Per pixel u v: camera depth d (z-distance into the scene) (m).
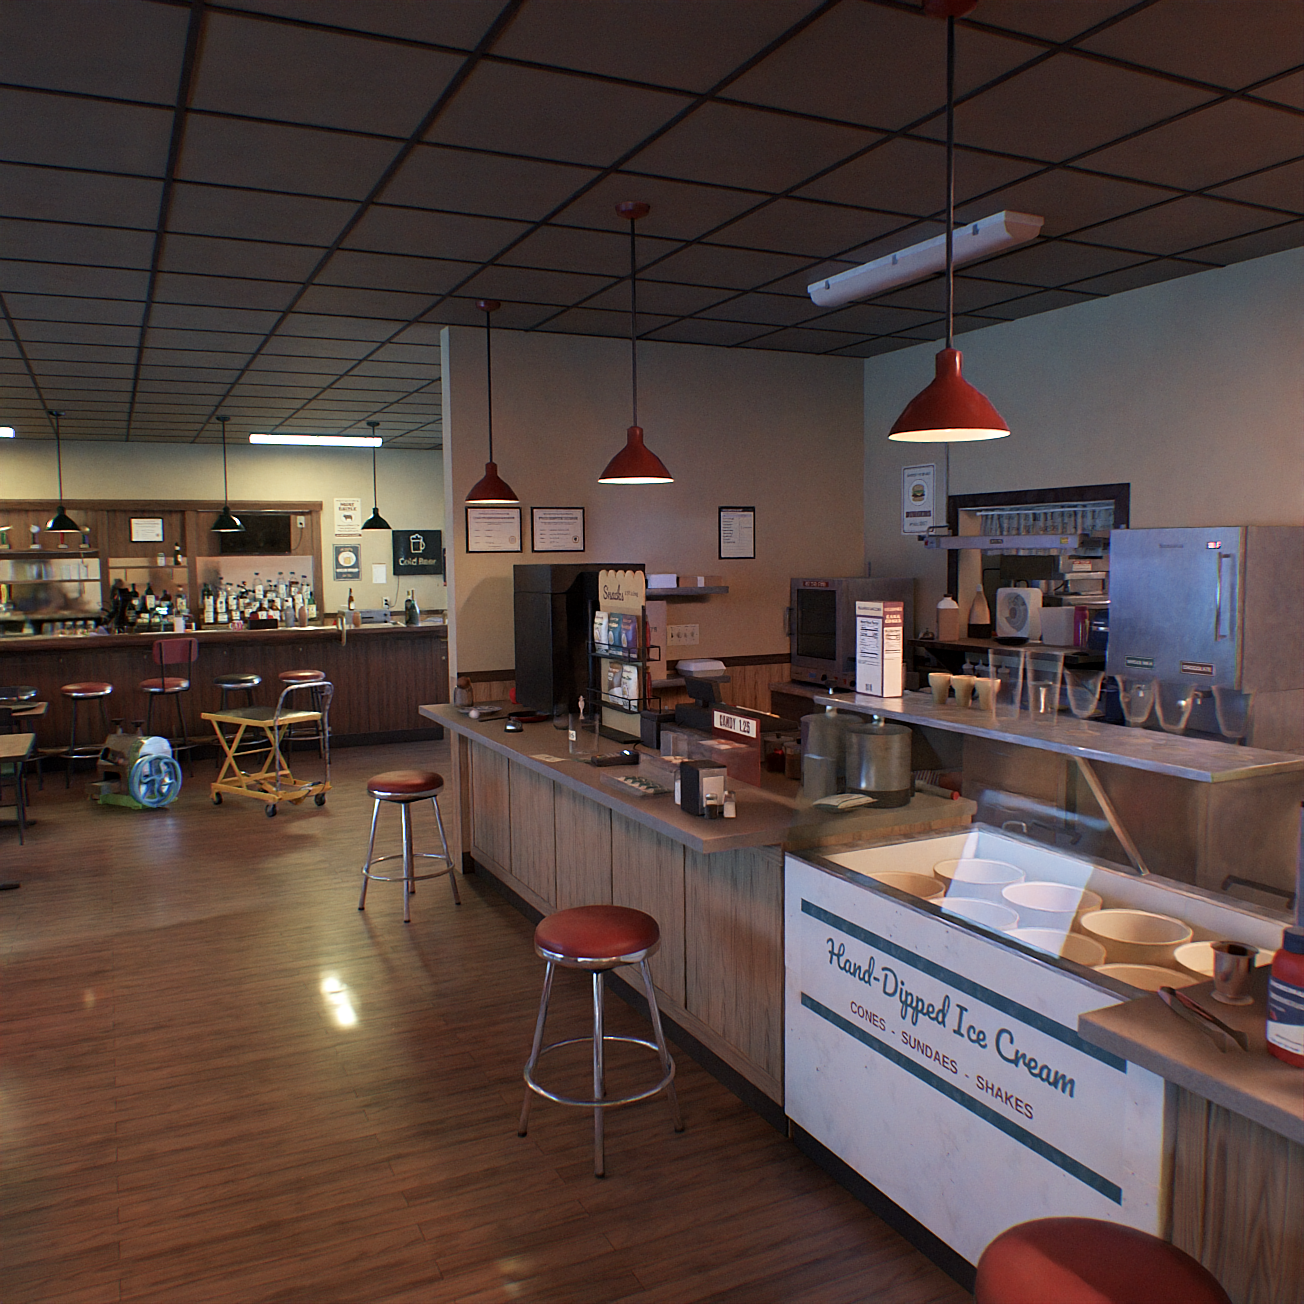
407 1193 2.969
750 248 4.320
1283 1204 1.812
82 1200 2.934
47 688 8.878
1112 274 4.763
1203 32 2.502
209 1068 3.708
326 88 2.775
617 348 6.133
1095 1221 1.741
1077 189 3.624
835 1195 2.940
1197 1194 1.955
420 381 7.557
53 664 8.884
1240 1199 1.884
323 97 2.830
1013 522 5.970
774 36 2.524
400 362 6.778
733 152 3.270
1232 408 4.624
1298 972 1.642
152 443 11.239
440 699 10.291
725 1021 3.513
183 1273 2.631
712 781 3.299
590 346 6.064
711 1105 3.436
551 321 5.652
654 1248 2.723
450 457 5.789
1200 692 4.259
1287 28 2.478
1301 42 2.547
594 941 3.068
